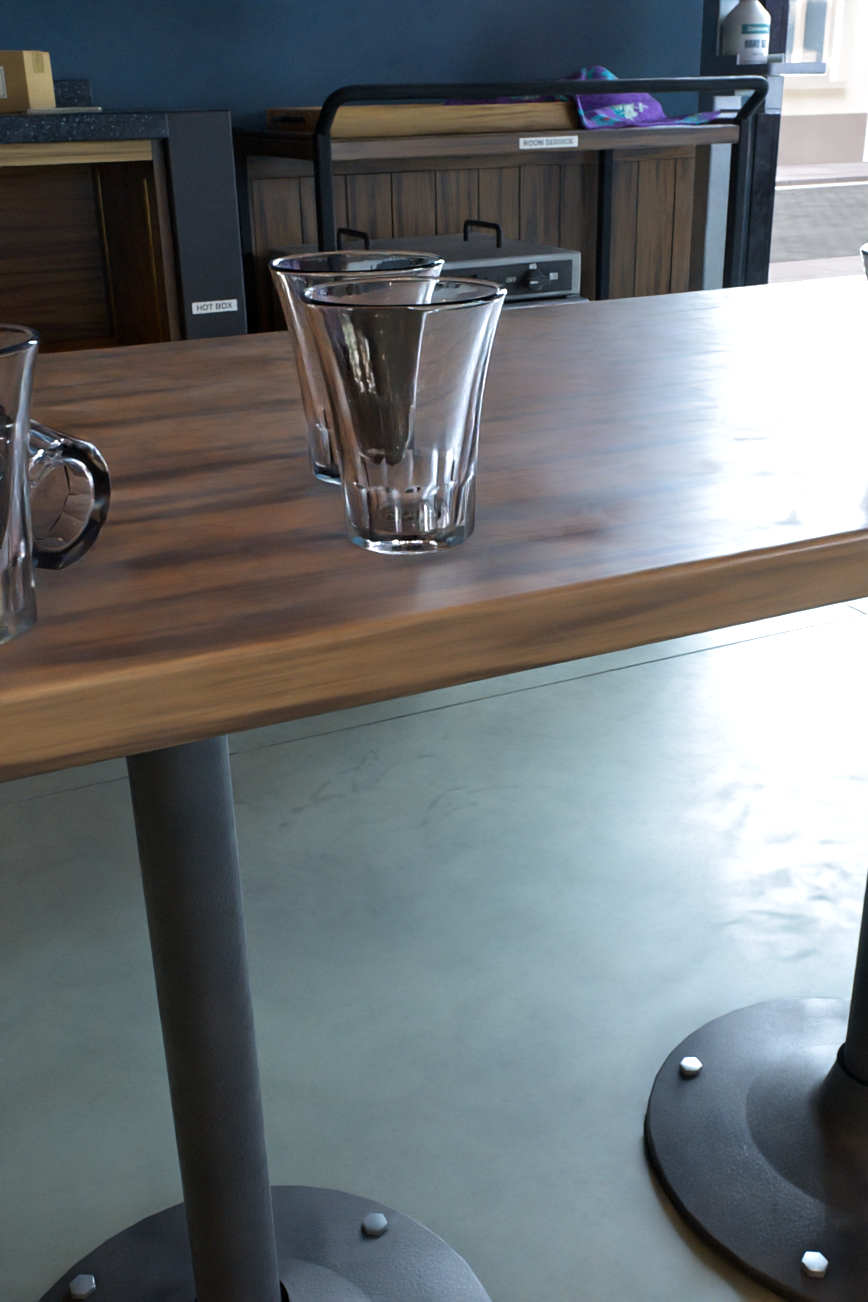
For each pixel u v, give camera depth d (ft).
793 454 2.124
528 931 5.072
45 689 1.355
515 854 5.583
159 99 7.754
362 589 1.593
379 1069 4.375
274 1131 4.125
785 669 7.275
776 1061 4.241
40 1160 4.034
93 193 7.739
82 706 1.376
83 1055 4.471
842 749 6.392
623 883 5.362
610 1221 3.769
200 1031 2.691
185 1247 3.630
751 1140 3.932
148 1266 3.574
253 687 1.452
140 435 2.340
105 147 6.181
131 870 5.533
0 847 5.726
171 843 2.513
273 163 8.140
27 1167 4.008
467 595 1.566
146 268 6.834
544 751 6.441
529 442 2.233
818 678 7.157
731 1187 3.790
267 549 1.740
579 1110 4.180
